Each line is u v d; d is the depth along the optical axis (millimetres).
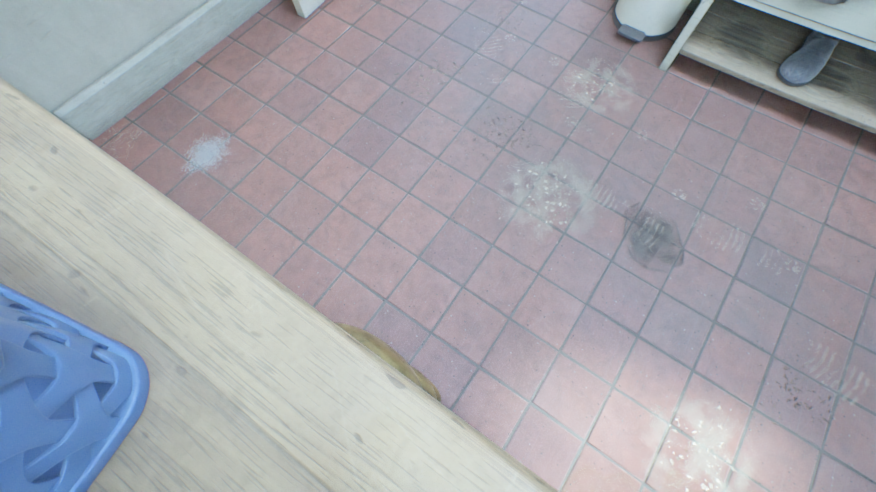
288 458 129
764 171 1220
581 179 1211
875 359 1011
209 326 145
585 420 955
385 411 134
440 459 129
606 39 1435
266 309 148
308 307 152
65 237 159
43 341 110
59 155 174
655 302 1067
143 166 1234
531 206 1177
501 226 1152
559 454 928
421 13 1490
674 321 1046
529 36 1444
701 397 975
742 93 1336
